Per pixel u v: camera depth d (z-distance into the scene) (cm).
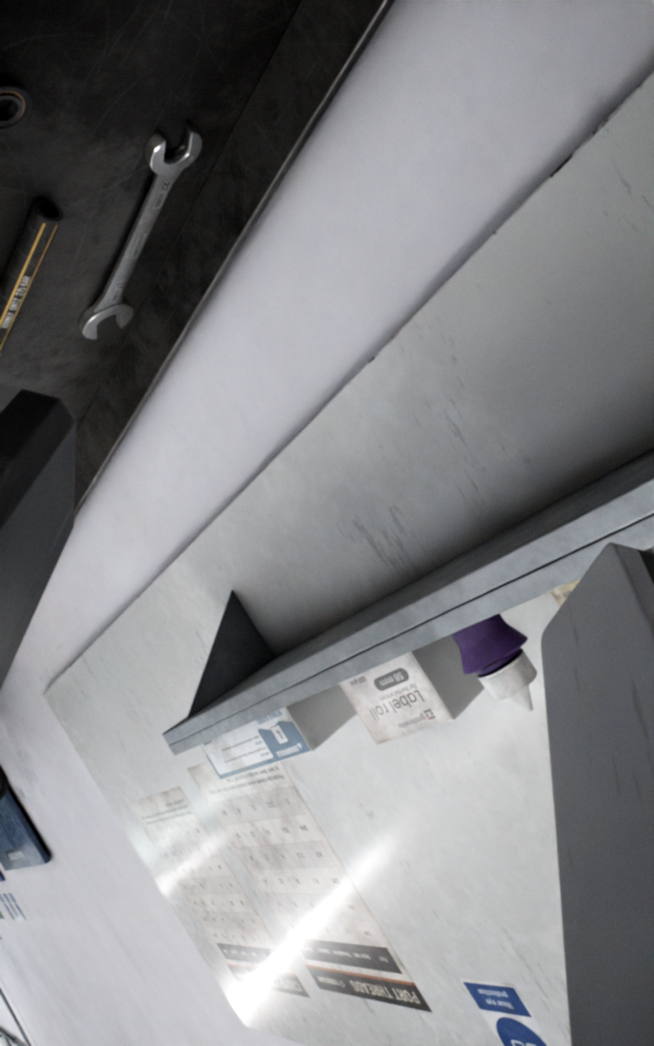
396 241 57.5
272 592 85.3
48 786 194.1
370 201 57.7
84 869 203.3
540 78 45.8
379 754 83.4
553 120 46.3
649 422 48.1
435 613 47.3
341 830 95.8
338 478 70.1
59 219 55.7
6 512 6.6
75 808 184.6
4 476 6.8
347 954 108.8
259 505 80.4
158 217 66.7
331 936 110.1
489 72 47.7
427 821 82.1
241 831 117.2
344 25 50.9
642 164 42.4
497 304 52.1
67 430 7.9
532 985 80.9
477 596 44.4
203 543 91.4
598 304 47.3
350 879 99.2
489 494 58.9
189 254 71.1
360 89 54.5
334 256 62.2
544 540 39.5
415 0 49.1
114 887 189.3
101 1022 280.7
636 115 41.6
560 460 53.5
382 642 52.3
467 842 78.7
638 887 6.8
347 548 73.2
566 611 9.7
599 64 43.3
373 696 61.9
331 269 63.0
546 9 44.1
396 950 98.4
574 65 44.2
